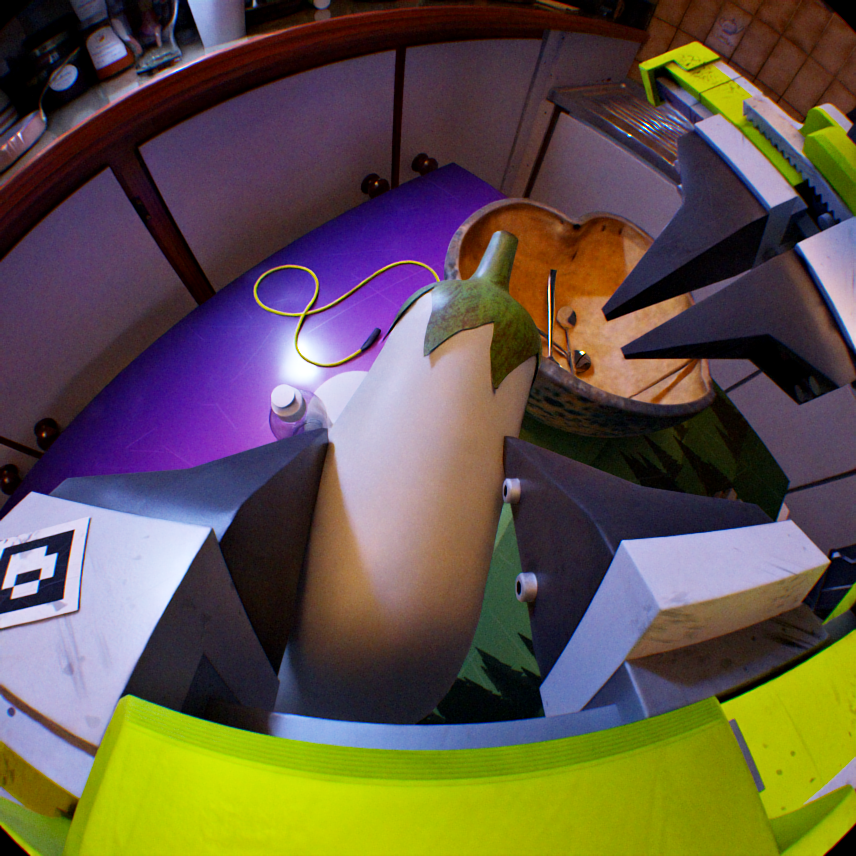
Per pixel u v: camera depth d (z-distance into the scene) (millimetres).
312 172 556
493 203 405
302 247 553
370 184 655
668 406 336
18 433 405
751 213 65
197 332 489
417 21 363
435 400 95
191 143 354
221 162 415
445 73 526
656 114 789
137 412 441
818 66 300
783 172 62
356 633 75
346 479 90
